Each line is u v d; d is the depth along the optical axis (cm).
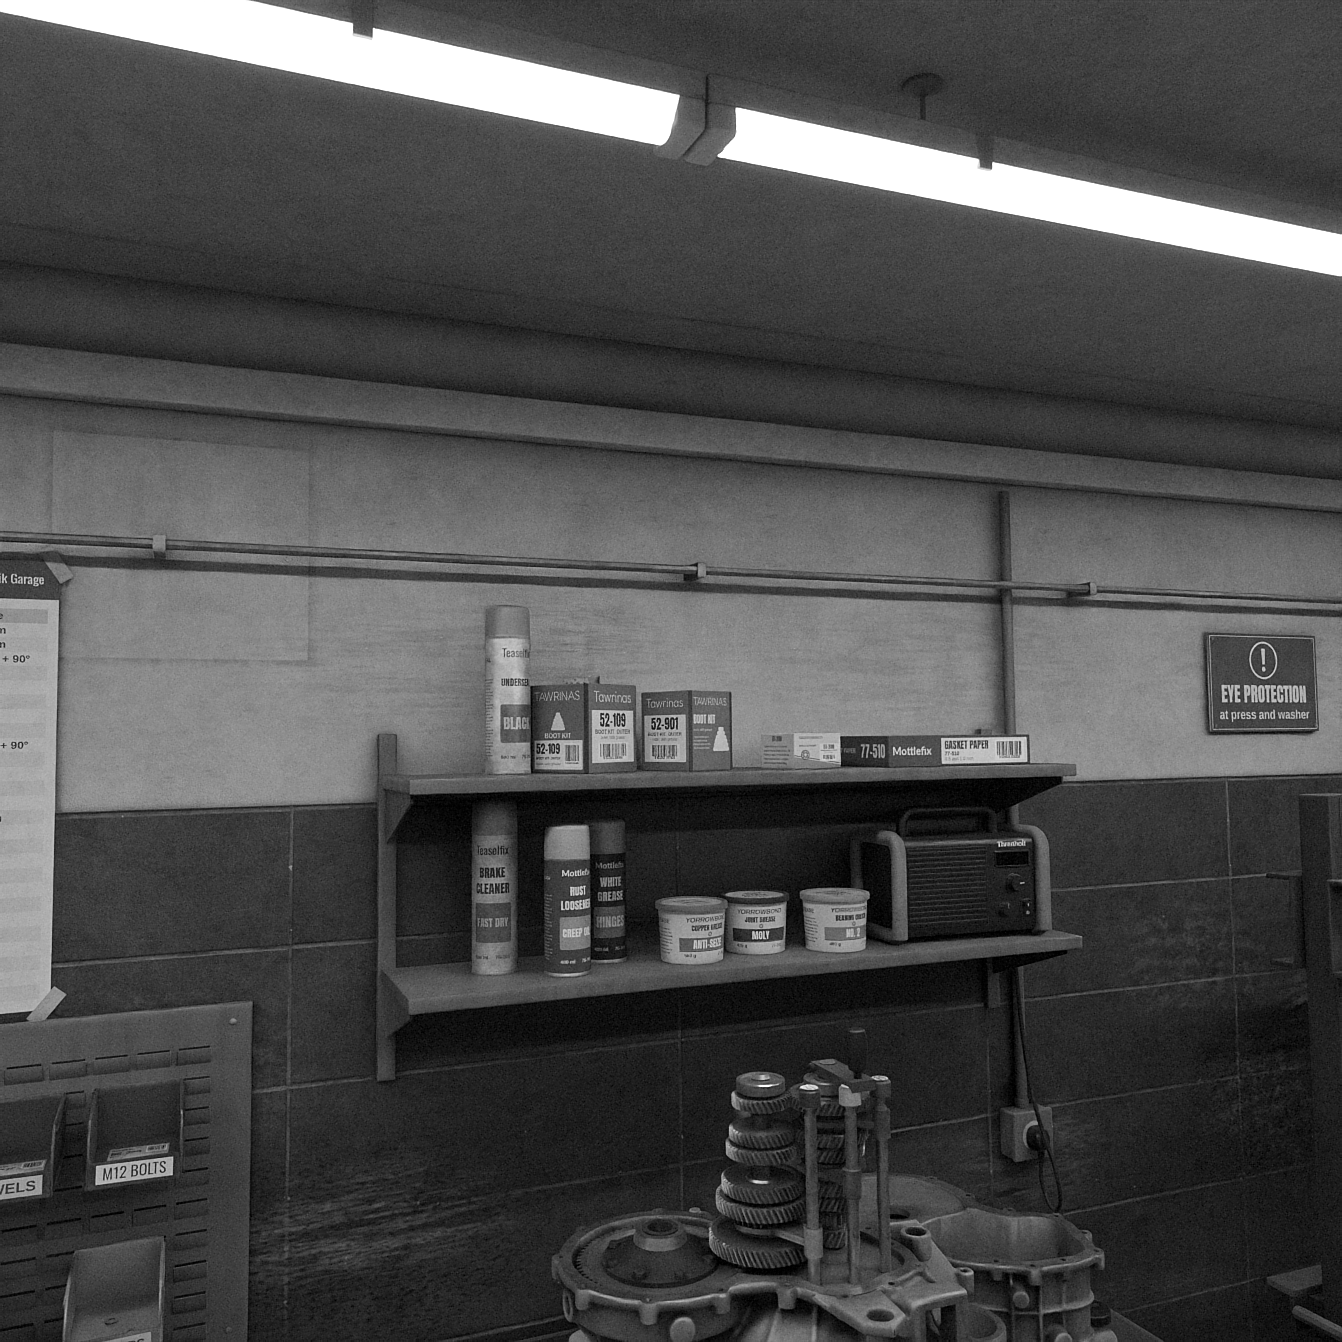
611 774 164.1
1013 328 189.7
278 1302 165.0
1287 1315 235.9
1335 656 253.3
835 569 207.2
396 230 150.7
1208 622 240.0
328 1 93.0
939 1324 137.2
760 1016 195.8
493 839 166.5
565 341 190.3
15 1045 153.6
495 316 181.5
